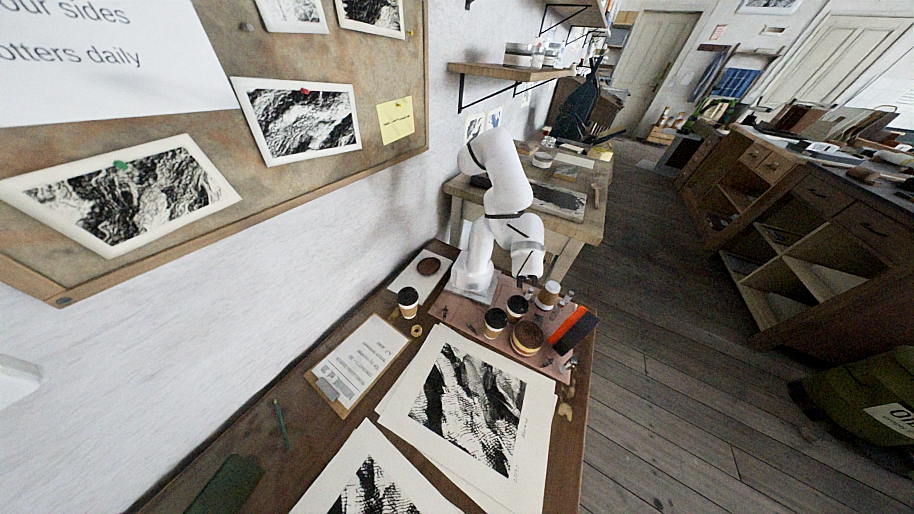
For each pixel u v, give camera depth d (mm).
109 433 343
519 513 427
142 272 295
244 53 303
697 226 2503
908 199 1106
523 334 624
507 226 560
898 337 1091
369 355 619
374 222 676
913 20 3204
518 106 1421
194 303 372
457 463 472
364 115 494
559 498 448
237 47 295
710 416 1121
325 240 548
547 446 504
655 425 1074
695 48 4252
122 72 233
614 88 3412
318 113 407
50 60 201
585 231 744
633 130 5449
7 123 196
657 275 1865
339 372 581
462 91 799
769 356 1394
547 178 1050
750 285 1660
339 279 641
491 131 493
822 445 1068
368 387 562
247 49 304
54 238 236
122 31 224
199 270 361
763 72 4023
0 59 185
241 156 341
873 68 3532
